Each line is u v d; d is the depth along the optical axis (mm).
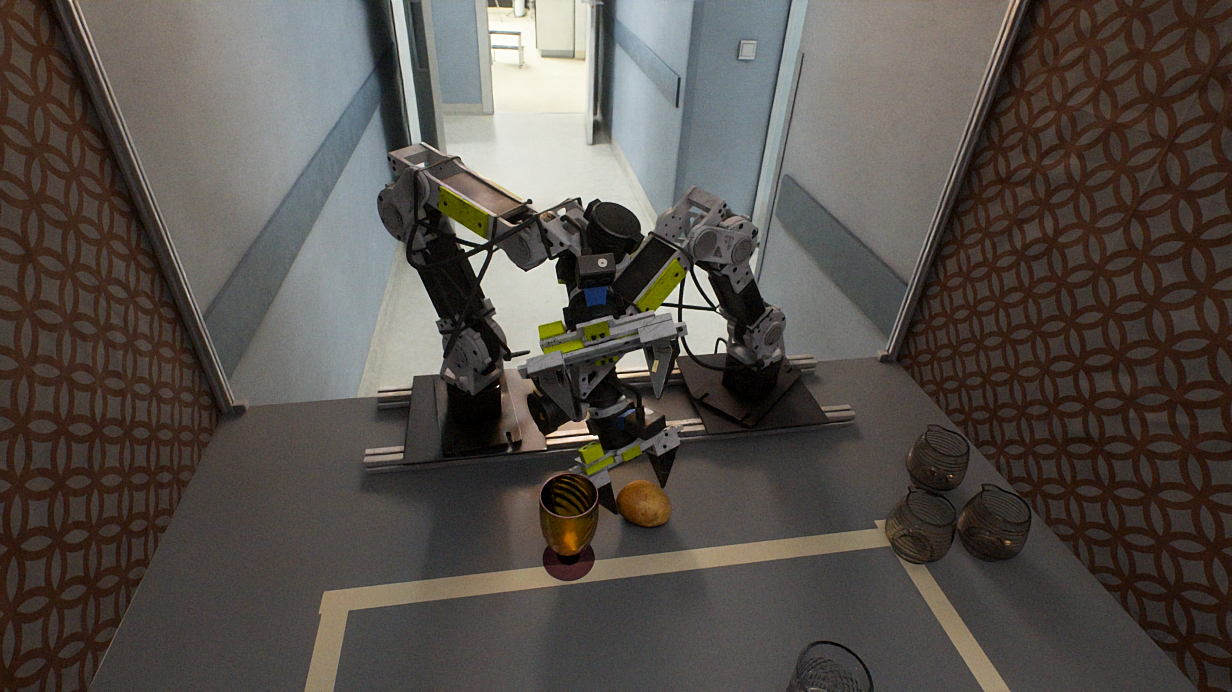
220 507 942
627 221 736
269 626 793
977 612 857
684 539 934
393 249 3232
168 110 1122
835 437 1134
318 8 2115
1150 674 796
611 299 758
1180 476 786
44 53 722
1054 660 805
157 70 1094
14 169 665
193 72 1223
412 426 1053
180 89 1169
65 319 726
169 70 1134
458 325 785
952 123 1275
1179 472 787
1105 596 887
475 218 812
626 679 760
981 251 1085
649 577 878
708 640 805
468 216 817
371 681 744
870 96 1551
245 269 1377
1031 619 852
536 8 7801
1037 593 886
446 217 941
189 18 1219
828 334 1827
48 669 664
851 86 1632
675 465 1058
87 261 772
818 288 1870
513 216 816
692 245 826
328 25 2229
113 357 810
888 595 872
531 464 1044
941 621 843
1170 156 772
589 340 719
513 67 7569
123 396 826
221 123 1332
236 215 1379
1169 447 797
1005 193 1025
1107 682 785
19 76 681
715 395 1144
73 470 722
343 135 2292
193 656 758
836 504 1004
